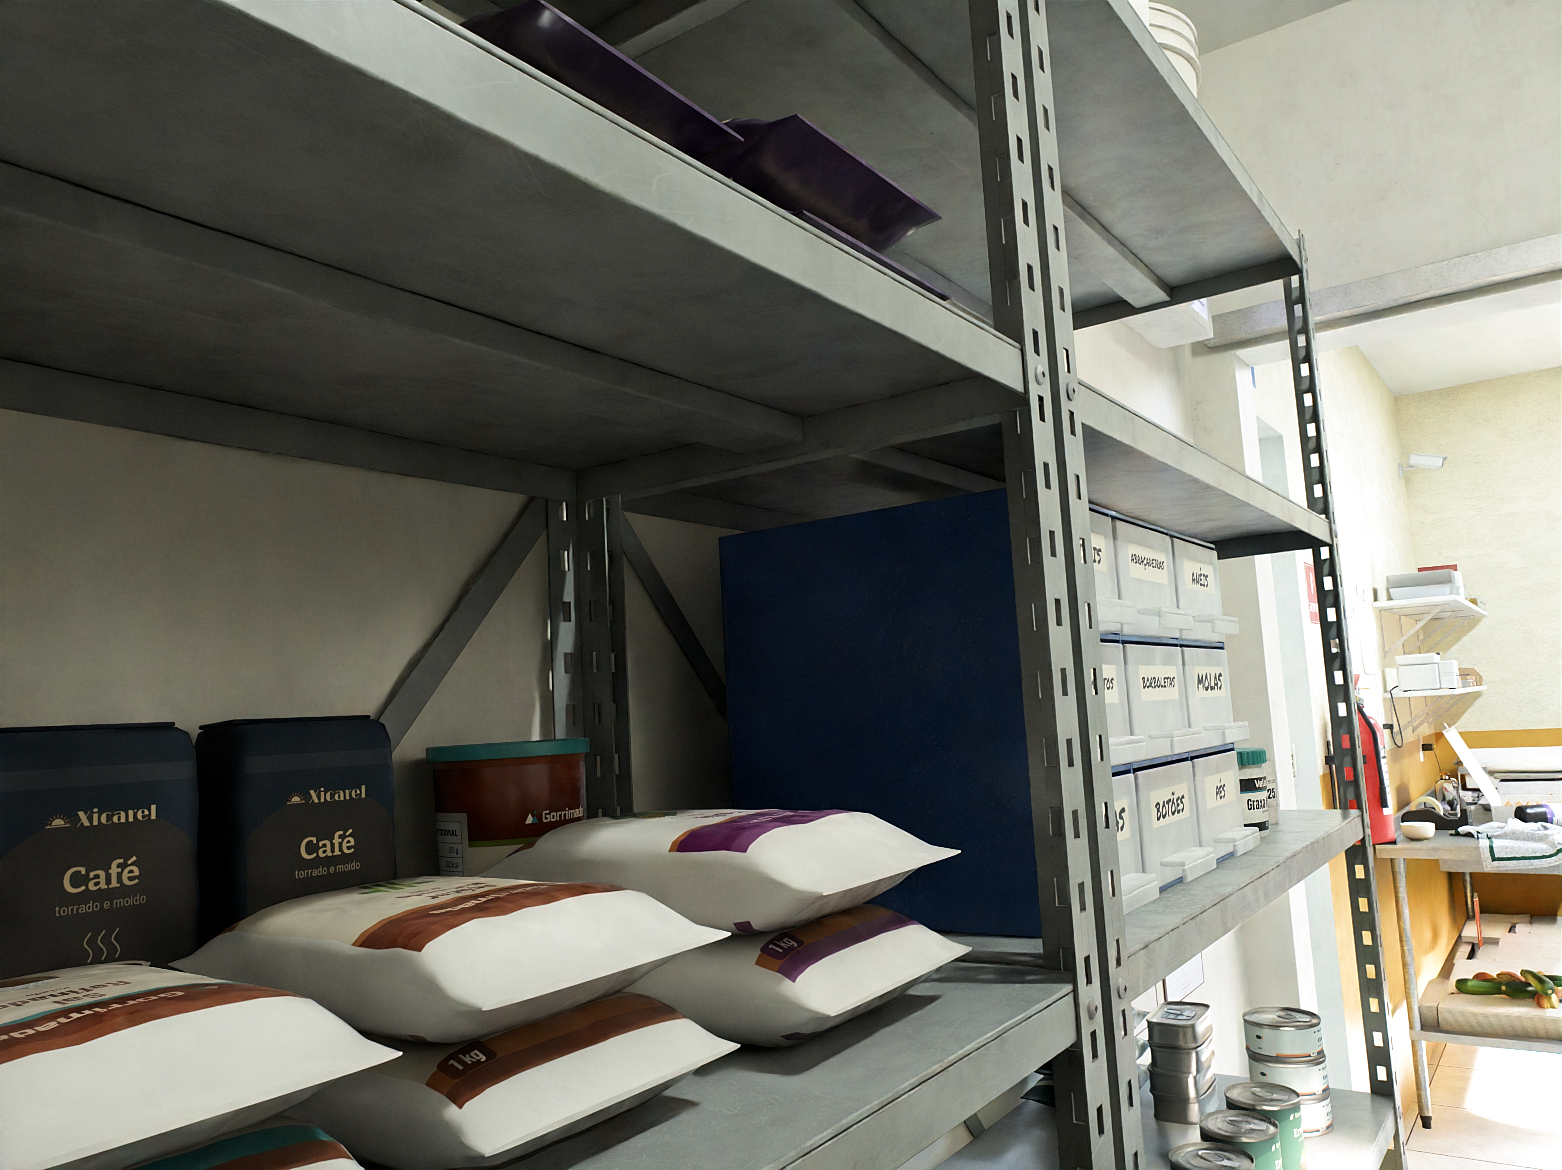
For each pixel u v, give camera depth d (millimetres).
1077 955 625
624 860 564
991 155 715
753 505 1094
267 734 583
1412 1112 3737
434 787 722
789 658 878
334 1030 352
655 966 468
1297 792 3218
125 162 396
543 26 422
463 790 698
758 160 558
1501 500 5380
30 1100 288
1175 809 942
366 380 649
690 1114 450
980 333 618
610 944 436
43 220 398
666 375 667
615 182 385
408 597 785
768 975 514
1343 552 3926
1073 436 709
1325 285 2365
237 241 456
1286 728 2480
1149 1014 1387
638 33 895
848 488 1038
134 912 518
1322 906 3164
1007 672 774
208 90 355
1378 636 4366
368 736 629
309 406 693
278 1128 346
